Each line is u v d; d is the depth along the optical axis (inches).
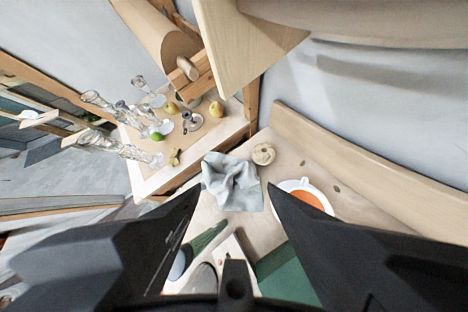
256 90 14.44
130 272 2.05
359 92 8.15
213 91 24.44
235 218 13.80
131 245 2.01
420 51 6.28
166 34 8.93
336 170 12.30
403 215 10.53
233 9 4.83
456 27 2.31
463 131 6.89
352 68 7.79
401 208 10.22
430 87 6.61
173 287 12.87
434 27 2.39
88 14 21.48
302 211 2.76
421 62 6.39
